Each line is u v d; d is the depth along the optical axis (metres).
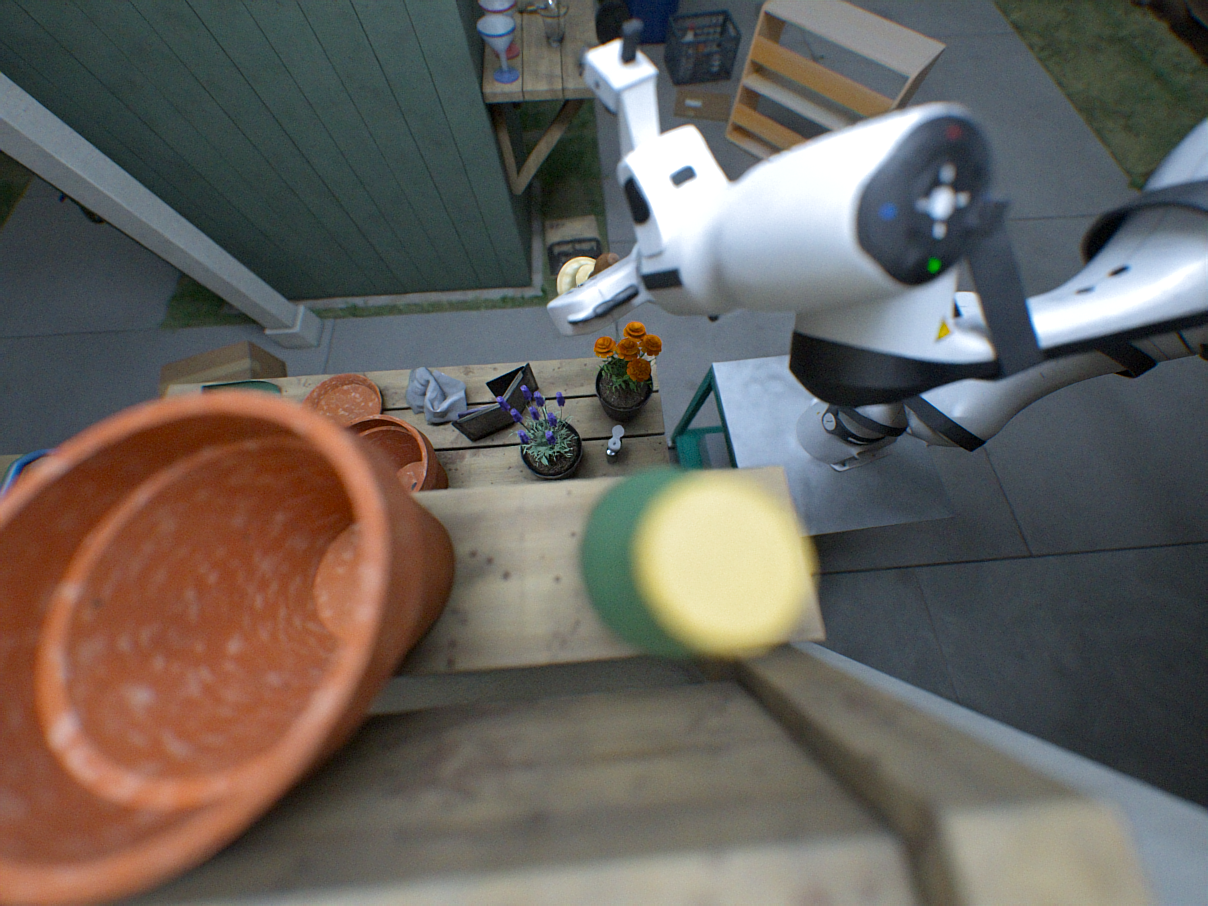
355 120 1.159
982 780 0.103
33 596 0.143
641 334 0.587
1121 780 0.182
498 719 0.205
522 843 0.114
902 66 1.586
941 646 1.384
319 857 0.115
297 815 0.136
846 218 0.158
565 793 0.136
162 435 0.154
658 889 0.101
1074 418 1.692
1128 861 0.088
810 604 0.251
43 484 0.138
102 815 0.121
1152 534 1.521
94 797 0.126
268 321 1.621
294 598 0.232
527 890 0.101
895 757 0.117
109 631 0.157
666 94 2.461
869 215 0.154
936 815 0.094
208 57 0.993
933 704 0.274
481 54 1.162
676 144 0.256
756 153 2.240
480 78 1.126
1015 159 2.263
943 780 0.105
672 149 0.255
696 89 2.480
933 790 0.101
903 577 1.463
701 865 0.103
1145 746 1.283
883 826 0.110
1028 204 2.138
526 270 1.815
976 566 1.478
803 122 2.371
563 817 0.124
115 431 0.143
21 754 0.126
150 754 0.140
